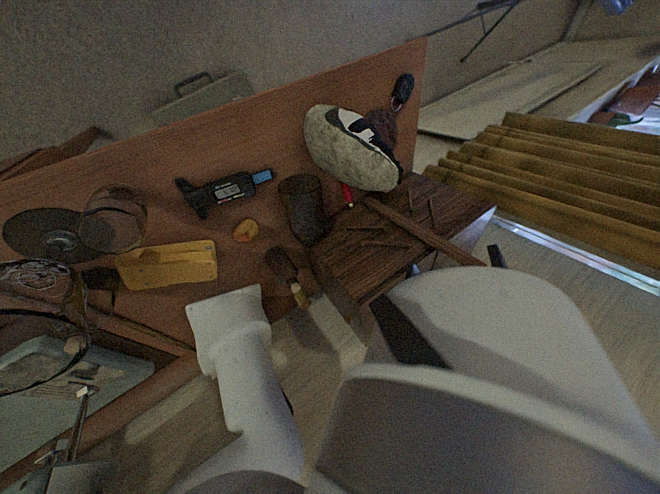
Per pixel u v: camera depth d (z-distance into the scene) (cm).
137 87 67.0
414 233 33.2
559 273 48.9
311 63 90.1
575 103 104.7
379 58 29.9
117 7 57.2
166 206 25.4
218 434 40.3
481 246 58.0
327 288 42.4
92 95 63.0
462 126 98.3
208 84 68.4
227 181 26.3
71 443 24.5
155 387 41.5
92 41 58.0
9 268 14.5
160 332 35.1
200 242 29.9
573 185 41.3
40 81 57.0
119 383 32.9
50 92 58.8
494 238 59.0
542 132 61.2
